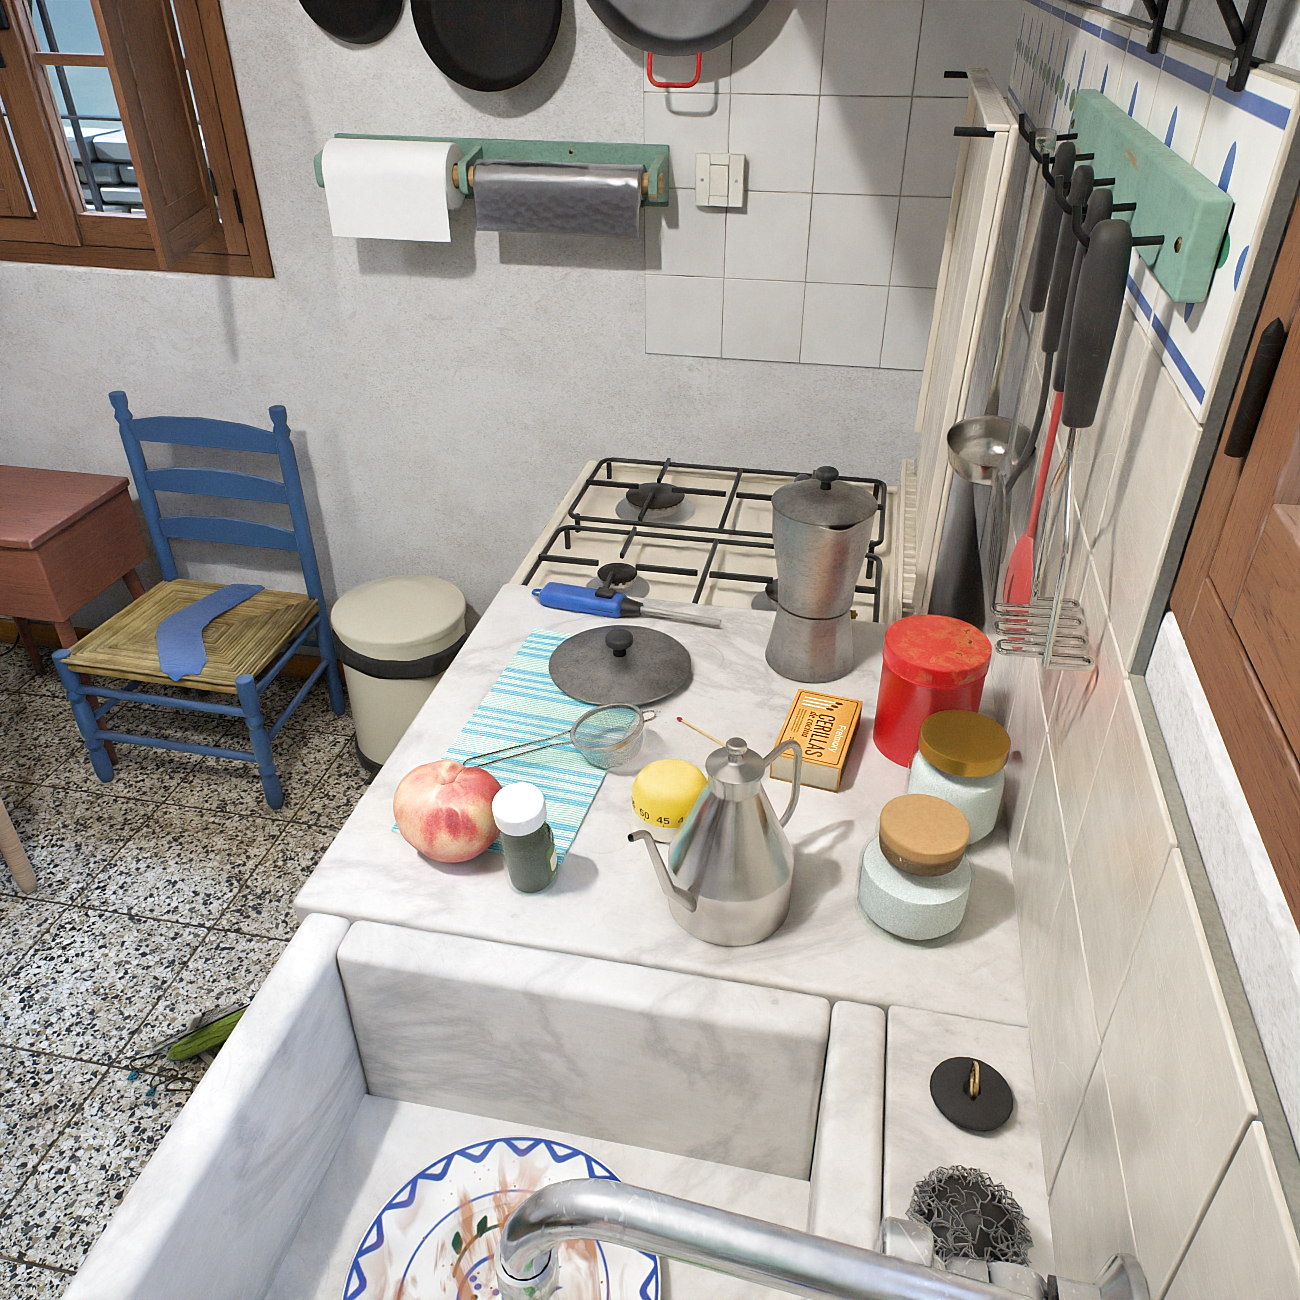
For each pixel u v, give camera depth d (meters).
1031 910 0.816
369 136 1.987
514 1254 0.397
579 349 2.142
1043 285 0.864
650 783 0.936
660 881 0.786
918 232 1.890
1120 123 0.745
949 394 1.110
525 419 2.250
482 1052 0.875
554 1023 0.834
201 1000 1.923
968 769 0.884
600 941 0.852
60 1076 1.797
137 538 2.469
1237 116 0.539
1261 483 0.480
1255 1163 0.384
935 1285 0.366
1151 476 0.618
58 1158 1.677
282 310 2.231
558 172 1.861
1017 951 0.844
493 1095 0.905
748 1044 0.799
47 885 2.163
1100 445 0.758
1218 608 0.517
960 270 1.334
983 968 0.830
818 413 2.110
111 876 2.182
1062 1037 0.677
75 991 1.942
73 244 2.235
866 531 1.068
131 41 1.763
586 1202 0.378
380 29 1.874
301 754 2.511
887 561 1.567
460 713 1.109
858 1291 0.364
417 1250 0.824
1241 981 0.442
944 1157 0.700
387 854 0.935
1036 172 0.919
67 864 2.212
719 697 1.132
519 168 1.874
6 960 2.003
